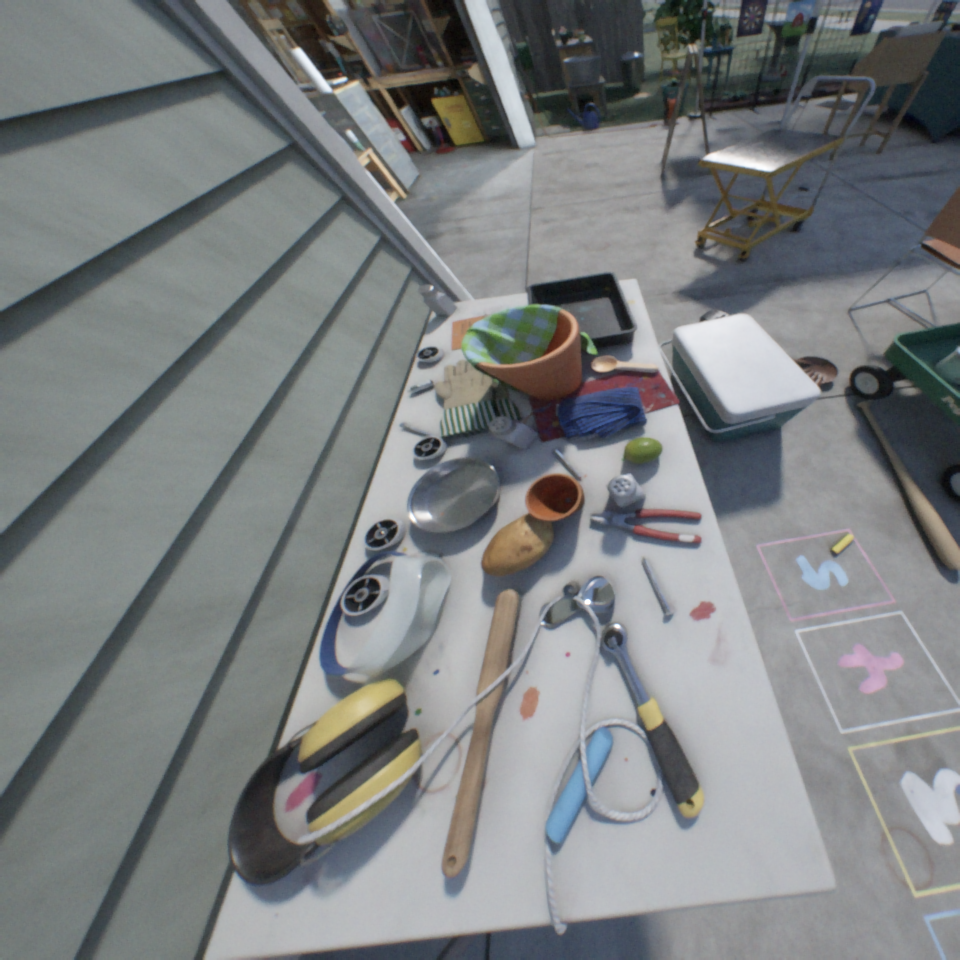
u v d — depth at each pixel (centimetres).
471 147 437.2
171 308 40.2
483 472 54.7
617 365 66.4
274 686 41.8
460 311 86.3
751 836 30.0
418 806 33.0
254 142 55.1
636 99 530.9
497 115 418.2
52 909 25.5
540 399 64.7
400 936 28.4
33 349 30.4
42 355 30.7
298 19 367.1
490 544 42.8
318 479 53.8
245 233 50.7
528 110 443.5
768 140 177.7
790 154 161.9
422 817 32.5
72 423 31.2
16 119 32.5
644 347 71.6
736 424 106.6
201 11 48.9
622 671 38.1
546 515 43.8
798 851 29.3
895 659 85.7
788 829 30.1
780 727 34.2
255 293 50.7
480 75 349.9
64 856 26.4
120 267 37.1
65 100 35.2
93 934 27.2
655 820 31.1
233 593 39.9
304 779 34.9
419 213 307.9
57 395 30.9
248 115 55.4
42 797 26.3
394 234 86.0
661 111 467.9
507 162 382.3
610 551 46.3
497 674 36.4
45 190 32.9
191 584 36.9
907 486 109.5
